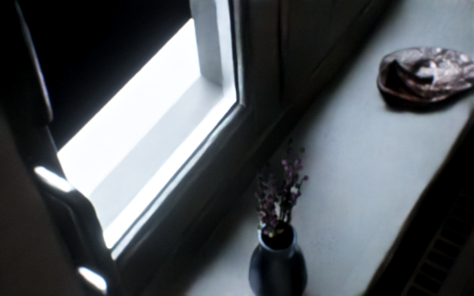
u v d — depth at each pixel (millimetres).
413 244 1199
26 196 249
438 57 970
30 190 250
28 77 380
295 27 803
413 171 880
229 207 859
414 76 936
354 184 872
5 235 249
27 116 405
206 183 781
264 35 752
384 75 940
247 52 746
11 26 352
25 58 370
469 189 1139
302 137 919
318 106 950
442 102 938
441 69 958
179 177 742
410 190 863
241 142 818
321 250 819
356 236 828
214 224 840
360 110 943
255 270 730
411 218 843
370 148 904
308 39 852
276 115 884
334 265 807
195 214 790
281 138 915
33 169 501
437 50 977
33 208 256
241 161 844
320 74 941
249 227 841
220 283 799
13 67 371
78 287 306
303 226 839
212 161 771
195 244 816
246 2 698
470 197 1122
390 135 915
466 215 1110
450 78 948
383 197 859
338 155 900
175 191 736
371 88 965
